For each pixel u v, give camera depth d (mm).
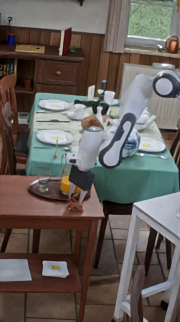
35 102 3713
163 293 3137
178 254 2812
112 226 3786
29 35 5028
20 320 2773
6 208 2450
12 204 2491
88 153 2387
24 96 5261
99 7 4971
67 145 3079
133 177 2919
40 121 3373
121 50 5091
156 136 3379
